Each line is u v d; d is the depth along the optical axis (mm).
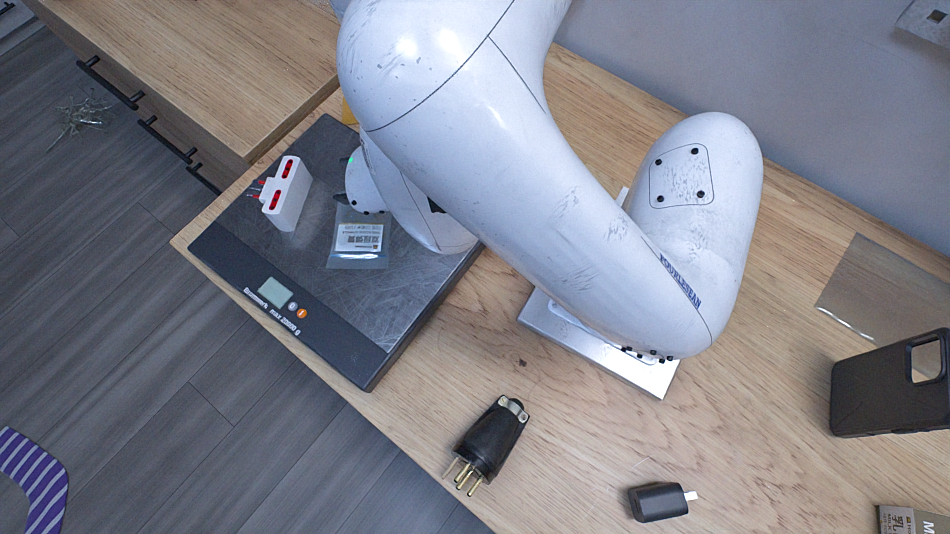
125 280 1481
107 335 1417
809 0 495
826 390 537
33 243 1539
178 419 1321
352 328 546
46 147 1680
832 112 566
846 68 521
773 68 572
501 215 211
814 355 551
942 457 508
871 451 512
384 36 172
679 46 629
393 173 344
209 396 1342
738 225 296
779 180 638
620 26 663
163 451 1291
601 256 224
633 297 244
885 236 604
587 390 544
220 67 740
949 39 428
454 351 565
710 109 672
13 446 1297
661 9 606
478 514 500
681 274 255
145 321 1430
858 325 563
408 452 525
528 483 510
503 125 182
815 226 612
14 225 1566
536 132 189
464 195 207
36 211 1583
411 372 557
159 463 1280
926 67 474
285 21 773
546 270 239
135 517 1233
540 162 193
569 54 730
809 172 647
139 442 1301
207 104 714
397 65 173
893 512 469
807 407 530
